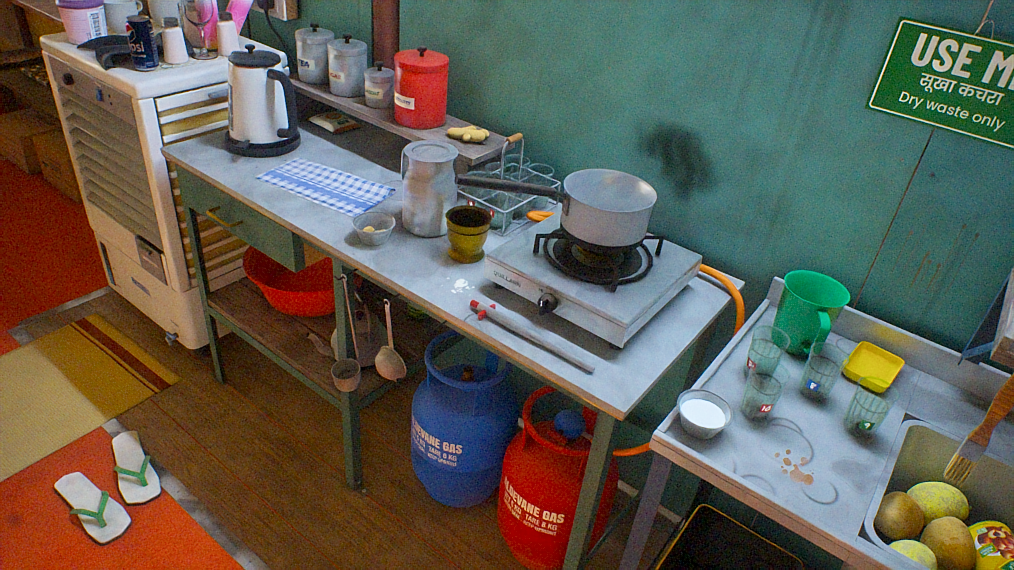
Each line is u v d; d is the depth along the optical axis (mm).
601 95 1455
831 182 1236
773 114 1251
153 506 1691
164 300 2024
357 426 1681
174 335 2058
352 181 1570
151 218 1858
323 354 1745
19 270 2432
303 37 1725
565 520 1474
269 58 1589
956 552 1008
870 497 974
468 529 1724
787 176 1281
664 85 1358
